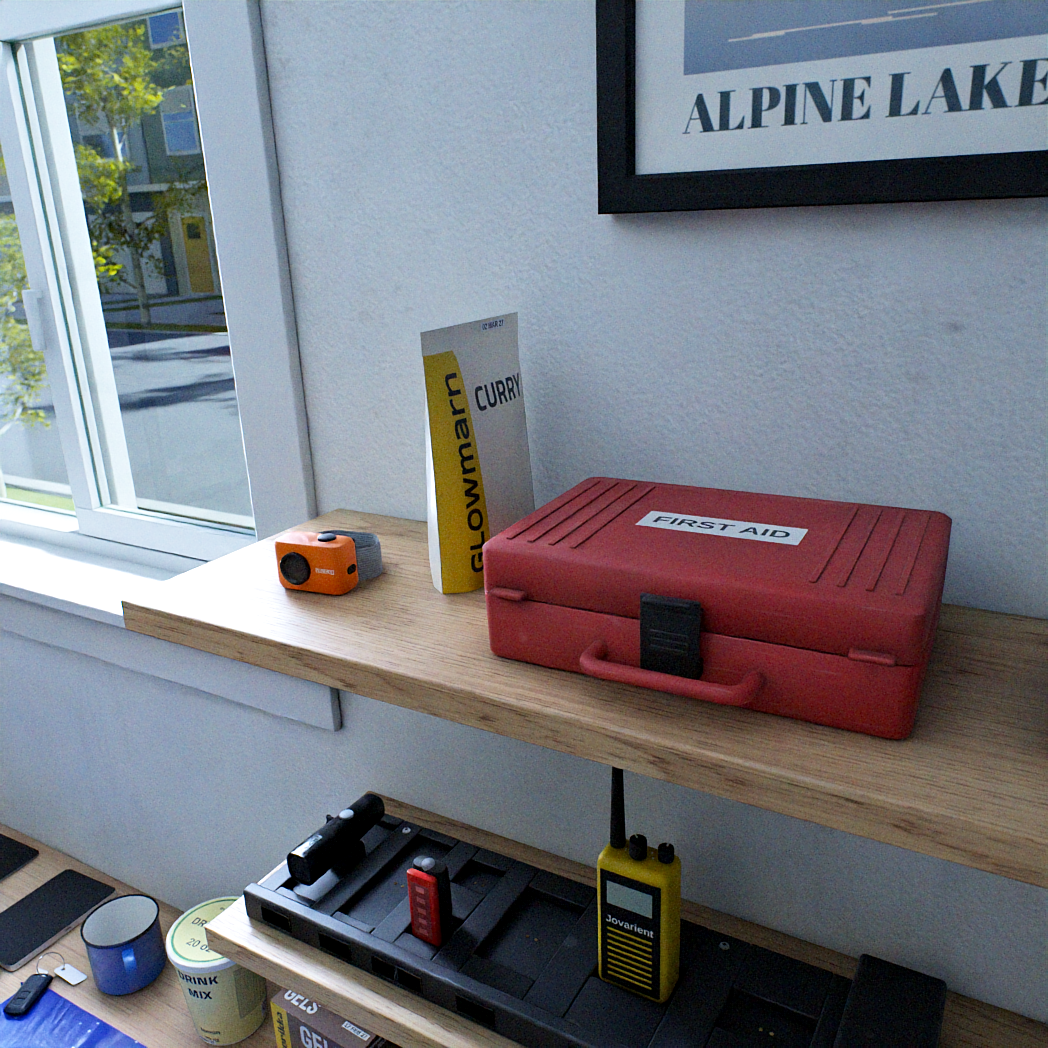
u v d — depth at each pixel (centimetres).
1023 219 54.1
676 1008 67.9
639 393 69.8
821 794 44.0
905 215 57.2
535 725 51.7
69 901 127.9
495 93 68.5
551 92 66.3
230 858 117.2
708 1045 64.8
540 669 55.7
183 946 102.7
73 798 133.4
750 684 47.7
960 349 57.8
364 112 74.6
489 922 76.9
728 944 73.5
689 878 81.0
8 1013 110.0
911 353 59.3
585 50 64.1
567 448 74.4
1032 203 53.7
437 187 73.3
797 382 63.5
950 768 44.4
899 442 61.3
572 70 65.0
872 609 45.0
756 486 67.3
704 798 77.7
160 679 113.2
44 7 101.5
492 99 68.7
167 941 103.6
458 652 58.3
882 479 62.6
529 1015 66.7
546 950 74.9
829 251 60.0
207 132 81.5
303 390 87.0
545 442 75.2
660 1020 67.0
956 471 60.1
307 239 81.4
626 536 55.5
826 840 73.0
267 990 112.8
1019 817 40.7
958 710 49.4
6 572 122.4
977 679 52.5
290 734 103.5
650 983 68.6
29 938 121.4
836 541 53.0
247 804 111.7
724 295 64.3
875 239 58.4
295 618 64.3
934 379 59.1
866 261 59.1
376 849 86.4
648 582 50.5
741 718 49.5
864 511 58.3
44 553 129.1
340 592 67.6
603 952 70.1
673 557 51.9
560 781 85.3
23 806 142.2
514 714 52.3
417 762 94.3
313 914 77.3
